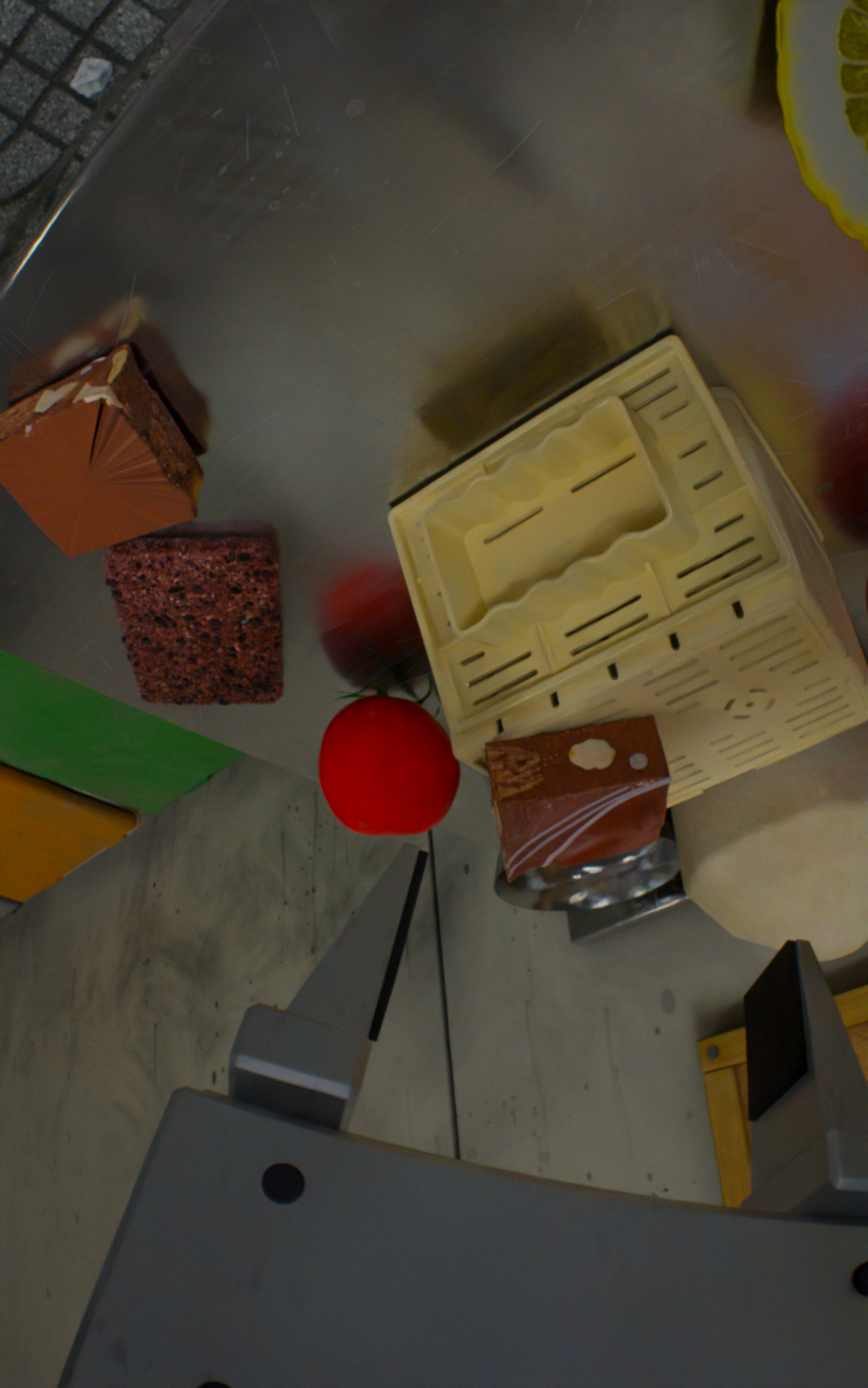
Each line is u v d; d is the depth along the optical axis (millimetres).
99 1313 88
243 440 281
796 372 274
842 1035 151
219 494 299
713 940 510
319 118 197
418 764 355
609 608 262
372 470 297
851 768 360
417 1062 633
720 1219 115
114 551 306
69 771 851
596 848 298
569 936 586
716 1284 106
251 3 169
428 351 260
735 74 191
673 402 259
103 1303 89
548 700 272
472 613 277
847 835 349
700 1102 470
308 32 177
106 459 249
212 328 245
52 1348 820
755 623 240
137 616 333
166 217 214
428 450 292
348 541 324
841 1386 93
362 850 774
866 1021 409
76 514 267
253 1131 115
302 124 198
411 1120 613
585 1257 108
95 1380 81
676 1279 107
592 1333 99
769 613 238
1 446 240
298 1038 127
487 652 284
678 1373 94
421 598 299
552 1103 539
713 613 246
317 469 295
